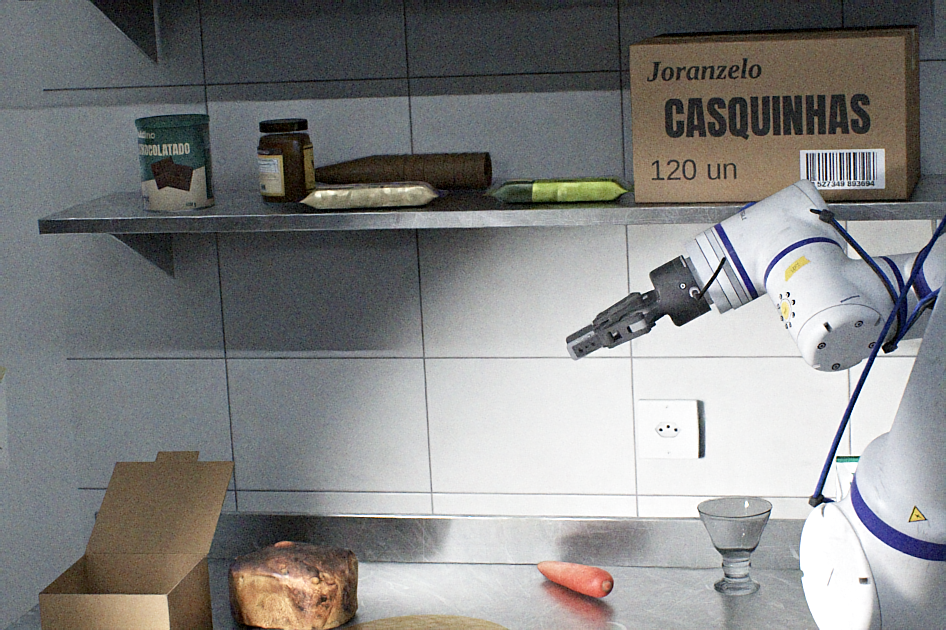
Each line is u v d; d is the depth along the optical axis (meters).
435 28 2.941
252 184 3.045
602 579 2.855
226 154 3.044
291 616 2.805
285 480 3.123
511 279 2.987
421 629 2.780
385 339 3.046
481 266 2.993
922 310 2.392
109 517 2.873
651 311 2.494
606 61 2.897
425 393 3.049
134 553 2.817
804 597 2.841
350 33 2.969
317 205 2.759
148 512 2.871
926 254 2.044
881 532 2.190
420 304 3.024
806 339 2.376
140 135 2.828
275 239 3.053
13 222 3.139
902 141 2.576
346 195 2.753
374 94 2.979
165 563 2.809
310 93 2.999
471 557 3.063
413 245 3.009
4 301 3.167
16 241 3.144
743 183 2.639
